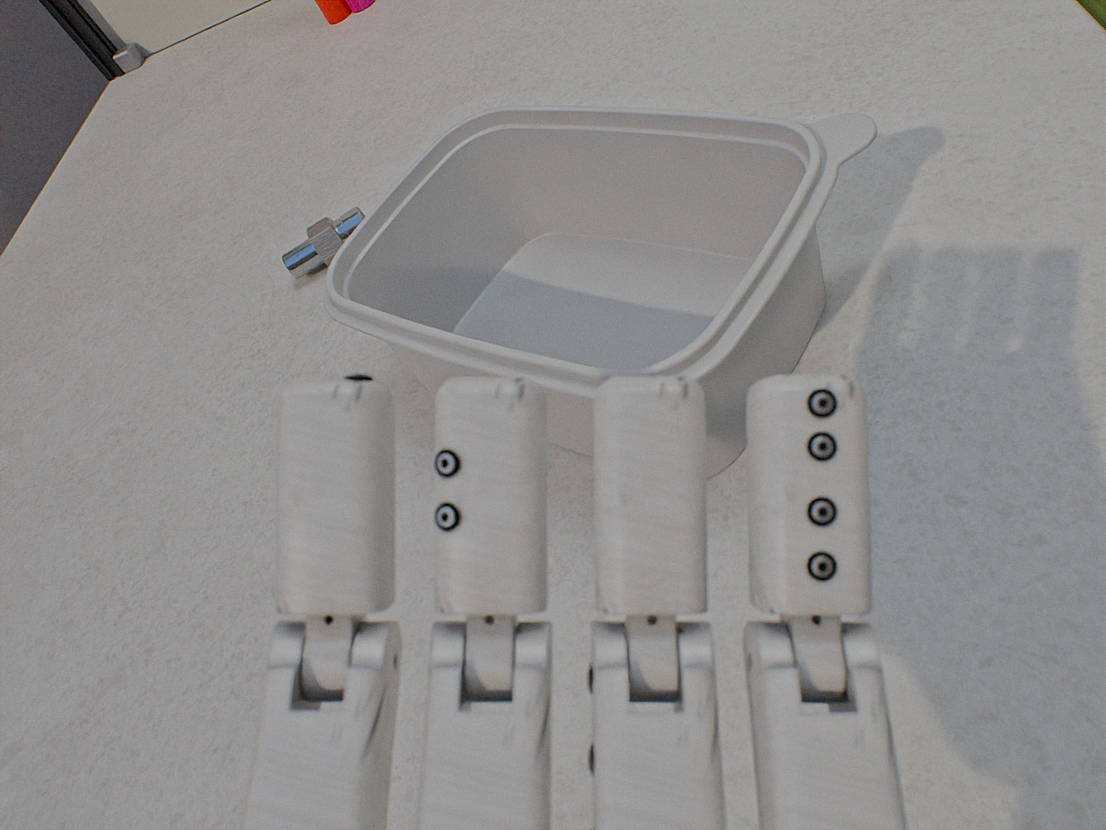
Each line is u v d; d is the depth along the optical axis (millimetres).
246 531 374
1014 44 373
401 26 647
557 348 367
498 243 410
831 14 440
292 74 673
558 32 543
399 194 367
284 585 106
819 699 106
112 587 386
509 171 393
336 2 692
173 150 673
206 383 456
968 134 351
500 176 394
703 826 95
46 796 327
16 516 450
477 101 530
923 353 296
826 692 105
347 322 327
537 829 96
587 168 368
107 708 343
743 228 341
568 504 316
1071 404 264
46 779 332
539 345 372
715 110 428
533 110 360
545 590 108
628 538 105
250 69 716
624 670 103
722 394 273
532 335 378
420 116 547
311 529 106
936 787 217
